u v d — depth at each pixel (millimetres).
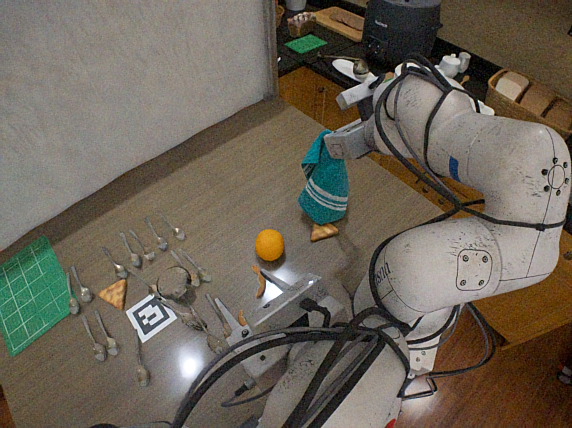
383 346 229
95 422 587
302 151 1035
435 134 332
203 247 832
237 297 752
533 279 259
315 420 164
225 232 858
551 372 1391
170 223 877
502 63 1278
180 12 781
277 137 1077
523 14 1088
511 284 256
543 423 1258
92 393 620
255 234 853
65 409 597
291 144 1056
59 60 656
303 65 1397
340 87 1346
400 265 264
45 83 664
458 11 1288
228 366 218
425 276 248
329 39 1503
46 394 613
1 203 756
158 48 806
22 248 832
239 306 739
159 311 731
